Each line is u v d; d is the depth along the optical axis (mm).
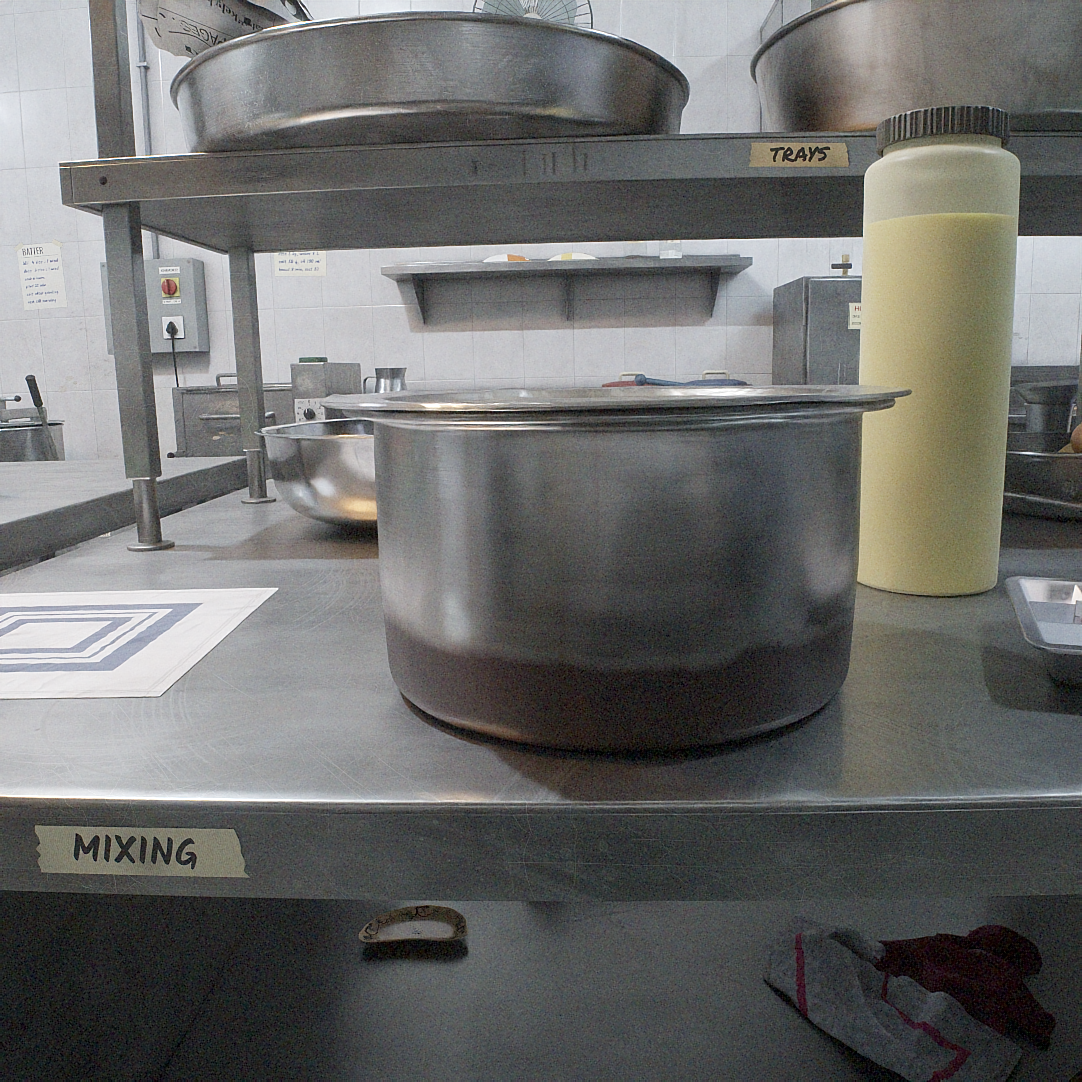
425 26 719
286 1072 1070
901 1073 1030
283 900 1437
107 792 385
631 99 814
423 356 3682
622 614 391
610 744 407
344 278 3637
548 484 387
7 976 781
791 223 1116
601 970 1253
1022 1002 1117
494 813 373
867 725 441
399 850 377
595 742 408
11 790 387
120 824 381
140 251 904
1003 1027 1075
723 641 399
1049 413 1338
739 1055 1084
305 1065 1081
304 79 742
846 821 367
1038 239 3497
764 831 369
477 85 738
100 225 3635
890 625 609
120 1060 971
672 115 886
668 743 407
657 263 3308
